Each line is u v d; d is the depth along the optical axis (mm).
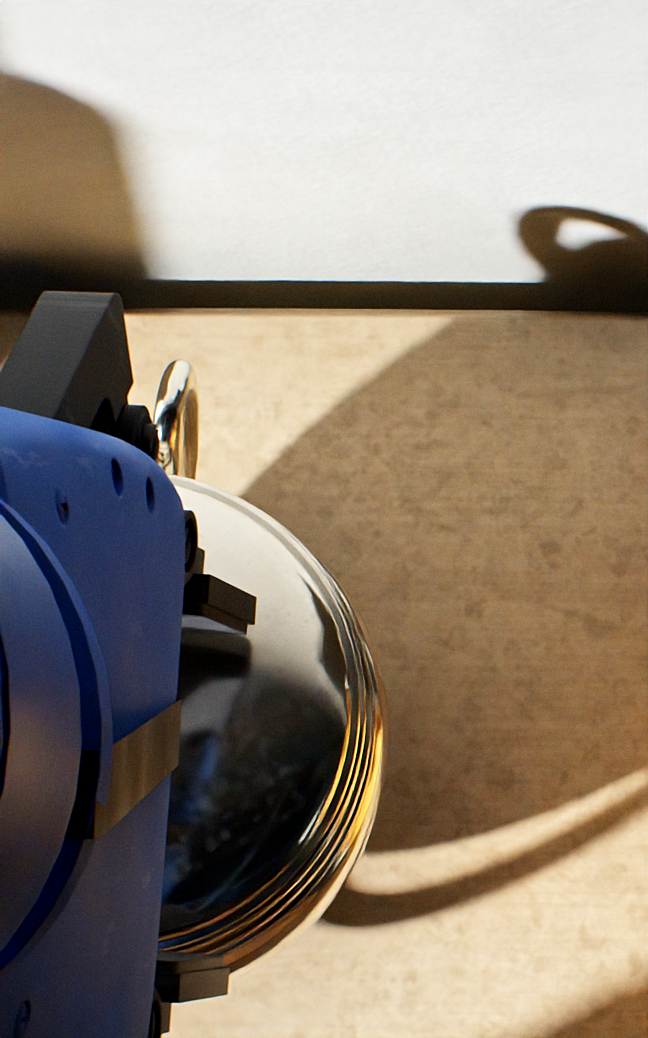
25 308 600
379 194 571
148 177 559
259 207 576
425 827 573
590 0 490
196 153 548
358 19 495
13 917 298
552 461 598
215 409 594
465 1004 564
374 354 601
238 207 575
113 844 366
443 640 585
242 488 590
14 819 283
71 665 303
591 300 632
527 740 580
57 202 569
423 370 601
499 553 591
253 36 500
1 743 275
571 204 579
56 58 505
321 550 587
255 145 546
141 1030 401
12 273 605
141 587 378
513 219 586
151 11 489
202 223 583
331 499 591
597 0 491
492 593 588
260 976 561
